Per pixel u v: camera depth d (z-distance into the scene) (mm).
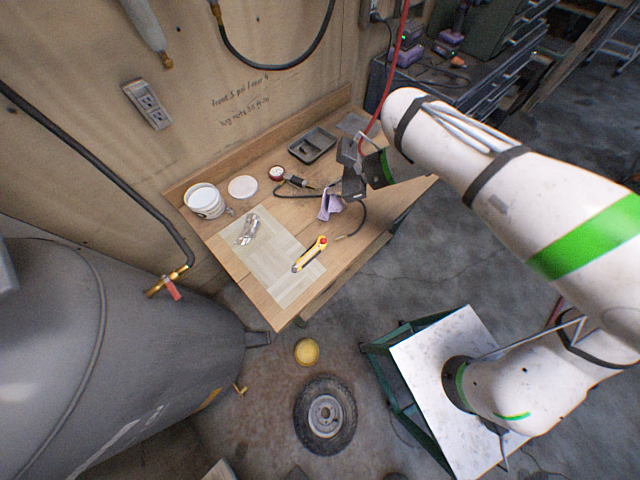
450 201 1856
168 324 581
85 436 391
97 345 388
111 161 617
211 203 762
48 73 445
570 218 232
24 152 492
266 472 1110
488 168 293
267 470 1114
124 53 501
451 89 956
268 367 1313
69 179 578
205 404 881
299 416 1100
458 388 593
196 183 831
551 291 1529
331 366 1319
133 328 470
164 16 507
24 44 405
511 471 1119
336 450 1045
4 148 468
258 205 859
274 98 847
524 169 270
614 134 2247
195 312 743
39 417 321
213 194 806
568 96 2524
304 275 738
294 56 792
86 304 398
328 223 828
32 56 419
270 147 972
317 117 1056
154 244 900
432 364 682
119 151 614
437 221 1769
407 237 1703
